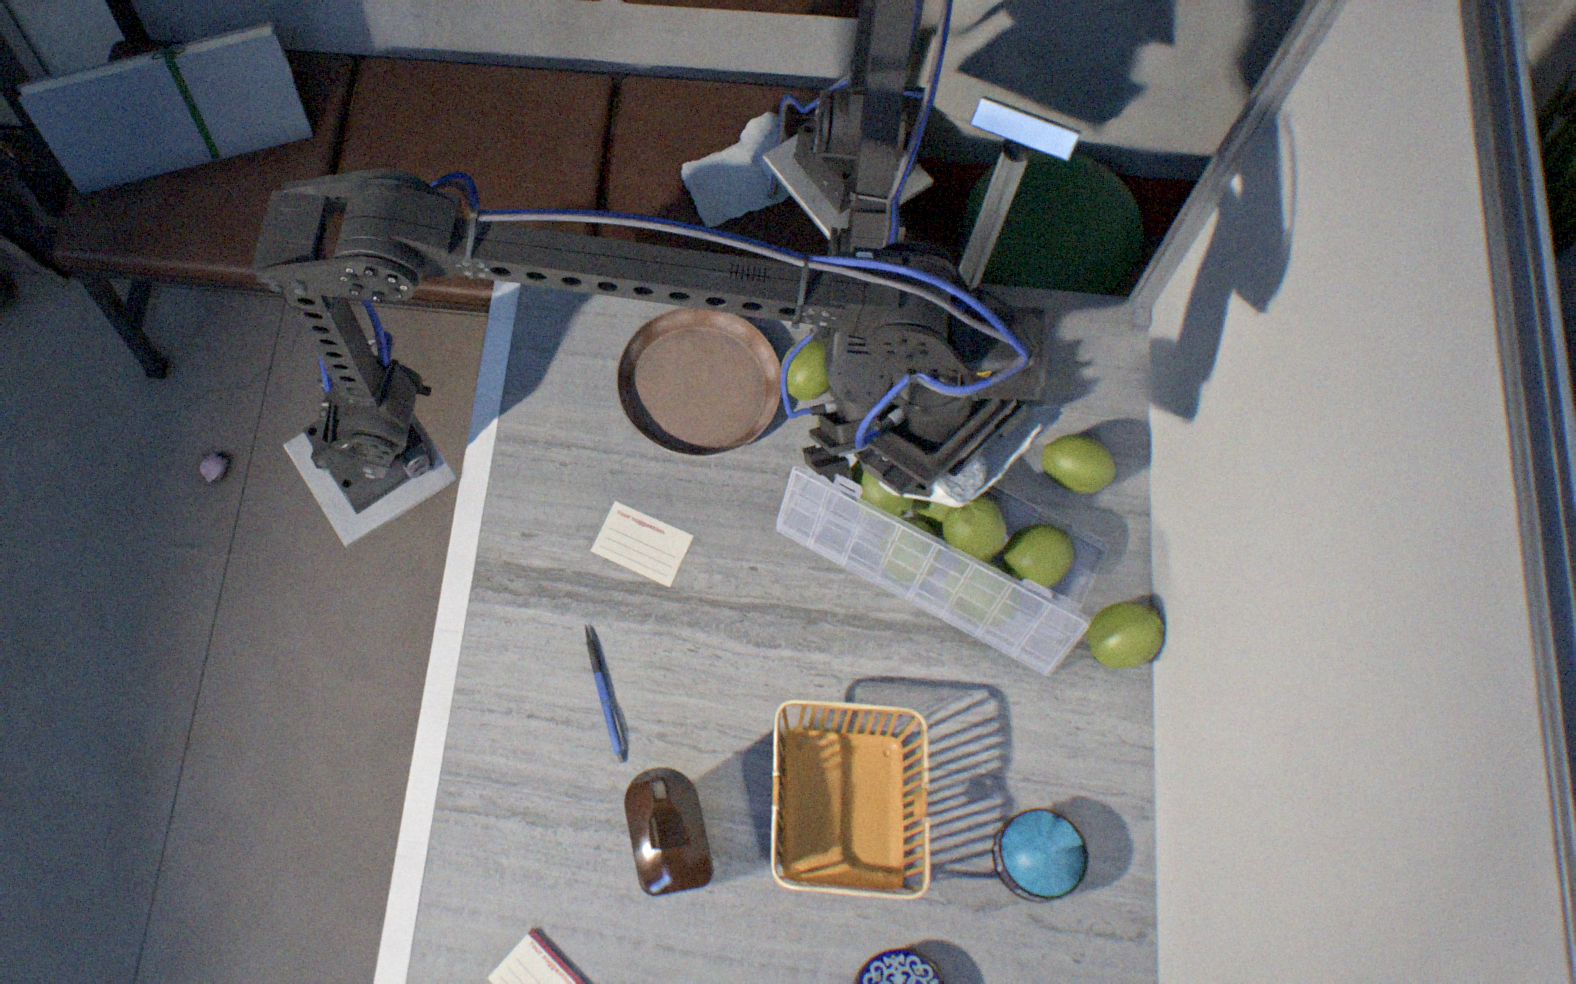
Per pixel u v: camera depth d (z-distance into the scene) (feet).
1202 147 7.640
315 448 5.353
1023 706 5.167
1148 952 4.832
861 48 5.239
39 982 7.326
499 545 5.543
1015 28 7.018
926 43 7.206
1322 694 3.750
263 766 7.656
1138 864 4.938
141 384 8.568
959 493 4.392
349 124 7.461
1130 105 7.415
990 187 4.981
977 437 4.230
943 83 7.466
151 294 8.795
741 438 5.602
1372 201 3.749
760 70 7.579
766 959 4.913
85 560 8.172
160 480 8.324
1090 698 5.160
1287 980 3.787
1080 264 7.227
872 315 3.824
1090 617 5.269
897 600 5.346
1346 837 3.532
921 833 5.029
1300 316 4.151
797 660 5.290
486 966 4.971
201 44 6.731
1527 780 2.792
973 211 7.425
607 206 7.159
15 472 8.412
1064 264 7.233
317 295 4.313
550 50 7.675
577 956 4.962
